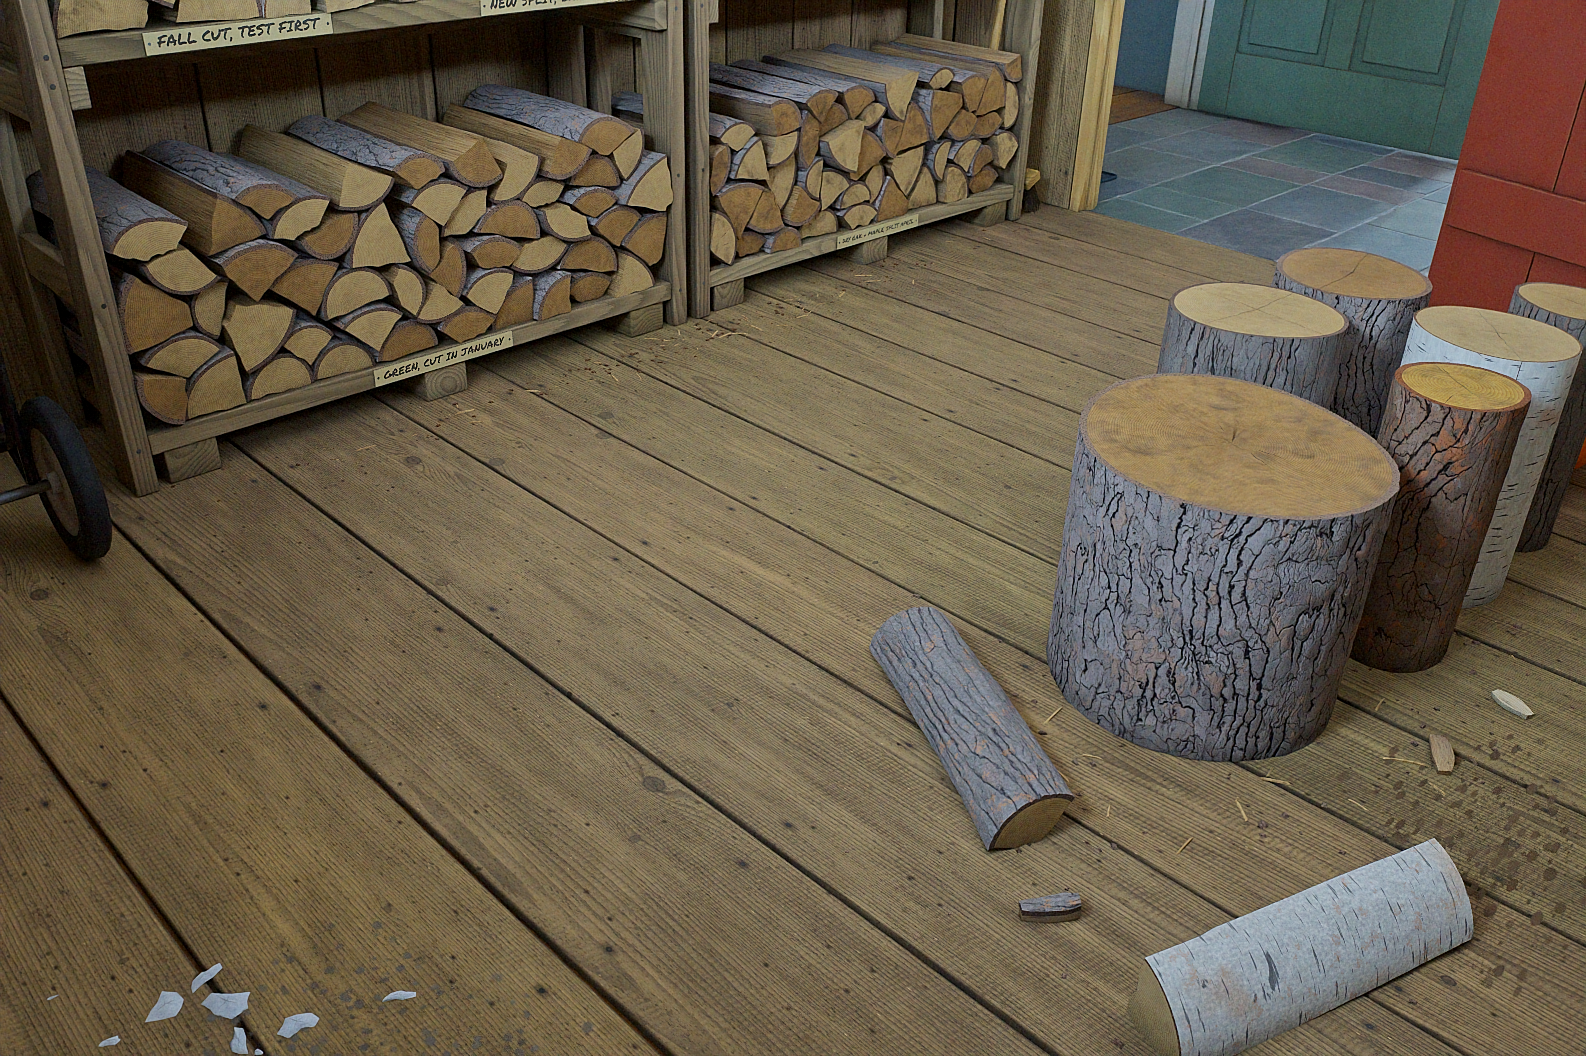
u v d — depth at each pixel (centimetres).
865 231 319.6
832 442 237.9
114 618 182.9
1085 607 164.8
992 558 203.9
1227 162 429.6
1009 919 139.0
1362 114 453.8
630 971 131.5
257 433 235.2
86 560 193.7
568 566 198.6
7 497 185.9
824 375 264.8
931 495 221.4
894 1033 125.8
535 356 269.3
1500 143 281.1
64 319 228.3
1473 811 155.4
